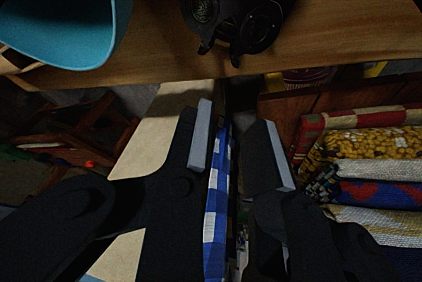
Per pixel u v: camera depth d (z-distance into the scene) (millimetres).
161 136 436
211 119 51
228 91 861
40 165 2026
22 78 336
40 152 1027
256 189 55
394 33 173
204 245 233
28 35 147
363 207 213
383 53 192
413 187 195
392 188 201
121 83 301
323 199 280
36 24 152
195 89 542
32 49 145
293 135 405
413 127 253
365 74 603
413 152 230
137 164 394
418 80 247
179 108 498
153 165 374
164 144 410
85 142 868
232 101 944
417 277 152
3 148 943
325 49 197
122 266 255
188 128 50
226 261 325
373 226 179
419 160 202
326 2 161
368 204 215
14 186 1799
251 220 56
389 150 241
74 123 1212
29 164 1927
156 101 575
